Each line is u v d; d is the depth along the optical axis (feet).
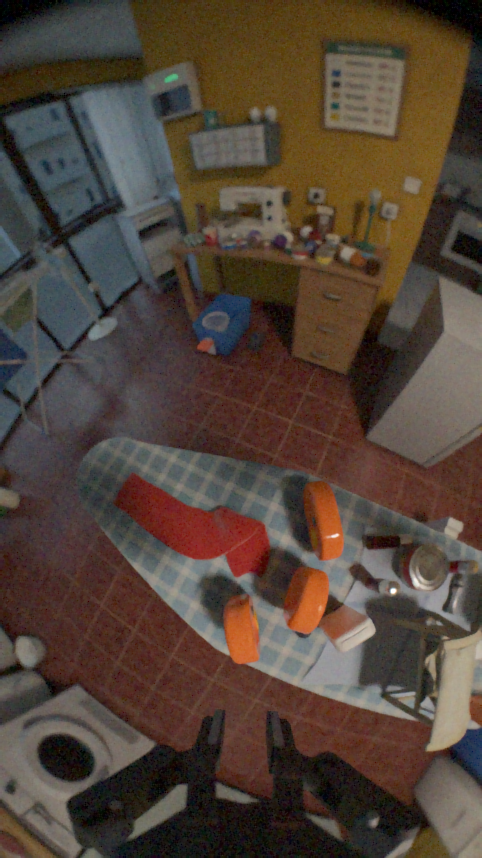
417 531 1.262
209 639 1.206
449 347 2.014
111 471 1.663
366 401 4.808
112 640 3.692
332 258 3.042
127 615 3.856
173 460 1.631
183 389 5.463
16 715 2.199
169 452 1.656
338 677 1.028
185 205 4.051
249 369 5.444
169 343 6.125
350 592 1.199
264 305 6.150
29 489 5.088
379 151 1.749
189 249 3.624
